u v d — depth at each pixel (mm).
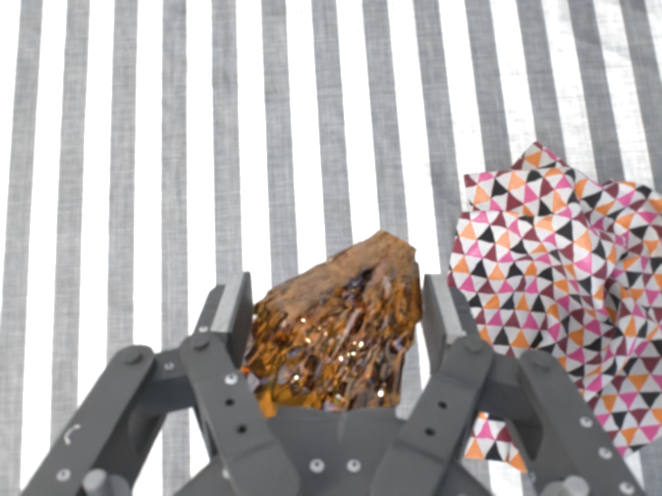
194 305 417
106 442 117
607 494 106
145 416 145
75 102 454
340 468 112
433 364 166
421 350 403
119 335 415
